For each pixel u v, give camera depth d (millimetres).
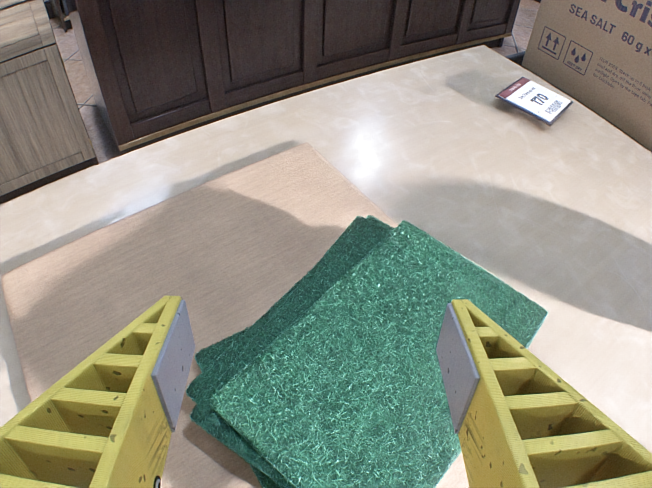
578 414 79
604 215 394
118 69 1480
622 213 398
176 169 408
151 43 1476
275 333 266
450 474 240
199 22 1517
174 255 337
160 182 395
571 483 77
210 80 1709
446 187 407
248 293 318
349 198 386
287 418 227
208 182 392
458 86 532
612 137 486
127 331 93
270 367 245
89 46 1341
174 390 96
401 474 210
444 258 300
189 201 376
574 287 337
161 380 87
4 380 263
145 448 79
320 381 240
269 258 339
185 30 1517
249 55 1743
